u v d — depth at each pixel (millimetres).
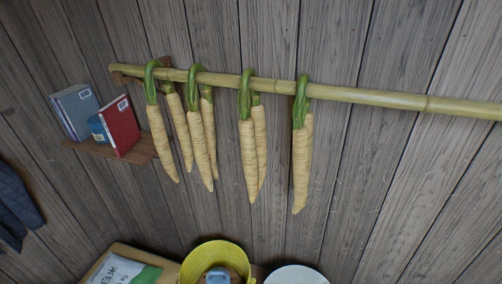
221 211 1379
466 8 569
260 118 703
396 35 645
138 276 1488
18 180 1112
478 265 969
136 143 1132
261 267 1576
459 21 586
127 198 1689
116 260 1578
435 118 724
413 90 704
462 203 845
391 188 911
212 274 1217
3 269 1213
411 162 827
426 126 746
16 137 1167
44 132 1275
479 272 987
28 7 1037
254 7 729
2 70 1077
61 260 1485
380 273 1203
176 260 1968
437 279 1091
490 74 622
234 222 1395
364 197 978
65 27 1027
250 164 686
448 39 612
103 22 947
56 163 1358
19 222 1229
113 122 981
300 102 557
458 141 738
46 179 1324
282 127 930
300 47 747
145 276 1498
